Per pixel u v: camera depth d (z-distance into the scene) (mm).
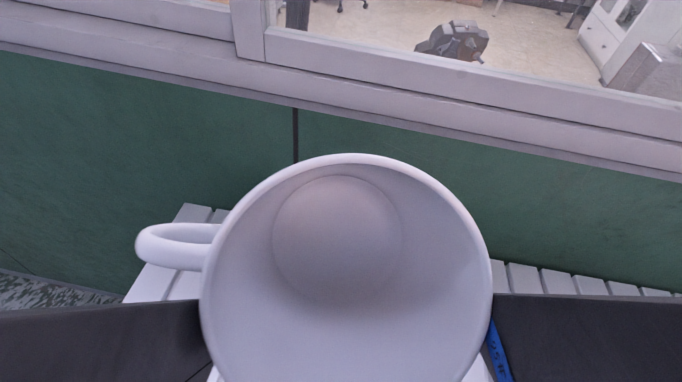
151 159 588
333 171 145
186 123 508
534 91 405
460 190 513
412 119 456
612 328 54
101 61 473
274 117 470
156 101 486
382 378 118
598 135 426
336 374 123
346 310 163
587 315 60
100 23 465
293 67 438
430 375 108
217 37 465
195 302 94
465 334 105
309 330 145
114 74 463
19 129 590
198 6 440
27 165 671
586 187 466
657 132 416
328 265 176
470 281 108
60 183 699
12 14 455
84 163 631
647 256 550
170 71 467
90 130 559
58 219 826
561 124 424
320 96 455
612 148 436
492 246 603
